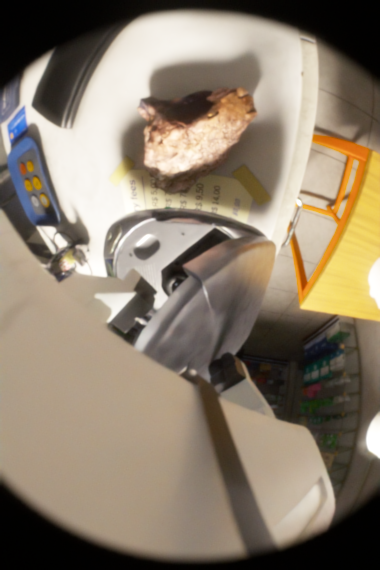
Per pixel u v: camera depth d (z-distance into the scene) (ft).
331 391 4.528
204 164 0.346
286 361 9.704
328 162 1.952
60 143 0.368
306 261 3.890
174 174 0.358
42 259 1.990
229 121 0.225
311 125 0.256
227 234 0.370
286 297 5.177
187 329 0.194
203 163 0.340
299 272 1.501
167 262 0.449
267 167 0.369
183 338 0.195
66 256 0.725
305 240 3.457
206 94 0.204
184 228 0.386
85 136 0.359
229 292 0.234
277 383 8.966
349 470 1.332
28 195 0.581
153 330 0.166
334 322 4.990
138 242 0.434
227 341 0.324
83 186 0.538
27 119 0.214
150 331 0.167
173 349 0.190
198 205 0.525
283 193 0.413
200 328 0.214
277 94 0.193
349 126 1.158
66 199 0.604
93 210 0.635
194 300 0.182
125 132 0.355
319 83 0.761
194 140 0.254
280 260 4.155
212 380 0.281
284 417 7.392
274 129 0.277
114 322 0.198
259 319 6.621
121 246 0.439
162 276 0.486
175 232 0.395
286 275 4.477
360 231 0.656
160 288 0.506
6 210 5.073
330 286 1.050
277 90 0.183
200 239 0.403
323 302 1.201
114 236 0.411
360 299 1.022
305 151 0.330
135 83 0.215
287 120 0.244
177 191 0.447
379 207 0.490
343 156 1.698
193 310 0.188
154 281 0.494
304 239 3.448
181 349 0.203
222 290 0.217
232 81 0.195
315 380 5.025
